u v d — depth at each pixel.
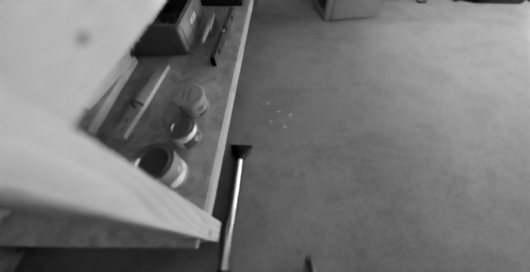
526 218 0.791
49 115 0.172
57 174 0.179
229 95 0.845
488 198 0.832
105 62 0.243
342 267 0.680
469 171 0.900
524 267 0.696
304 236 0.731
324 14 1.595
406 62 1.345
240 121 1.020
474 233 0.754
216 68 0.938
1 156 0.142
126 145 0.692
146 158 0.549
